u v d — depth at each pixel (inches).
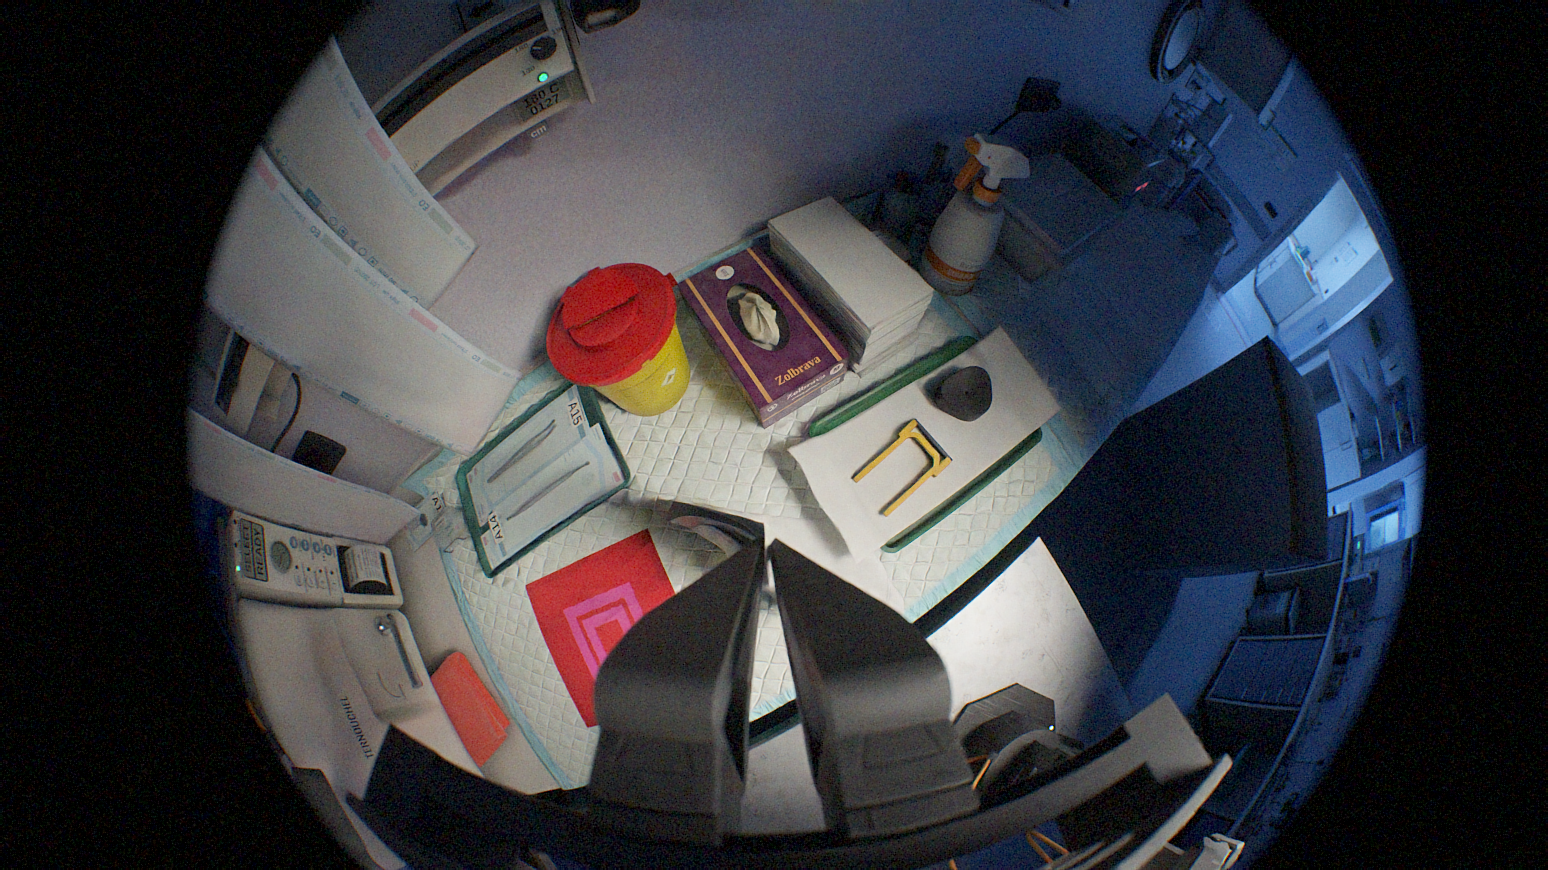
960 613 18.23
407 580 15.12
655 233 15.80
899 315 16.37
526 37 3.35
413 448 14.46
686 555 17.02
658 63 8.41
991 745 13.87
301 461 6.94
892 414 19.20
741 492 17.99
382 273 3.41
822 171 17.87
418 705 9.61
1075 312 22.08
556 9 3.63
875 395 19.35
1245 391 29.18
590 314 13.16
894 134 17.39
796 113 13.55
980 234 16.82
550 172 9.84
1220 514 31.55
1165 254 26.14
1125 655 45.59
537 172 9.47
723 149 13.63
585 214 12.52
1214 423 35.59
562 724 13.80
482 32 2.48
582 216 12.51
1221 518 31.17
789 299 17.95
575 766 13.01
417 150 3.67
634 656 2.01
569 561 16.58
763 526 5.32
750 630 3.65
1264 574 44.89
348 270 2.47
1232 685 32.45
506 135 6.46
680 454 18.42
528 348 16.31
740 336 17.27
